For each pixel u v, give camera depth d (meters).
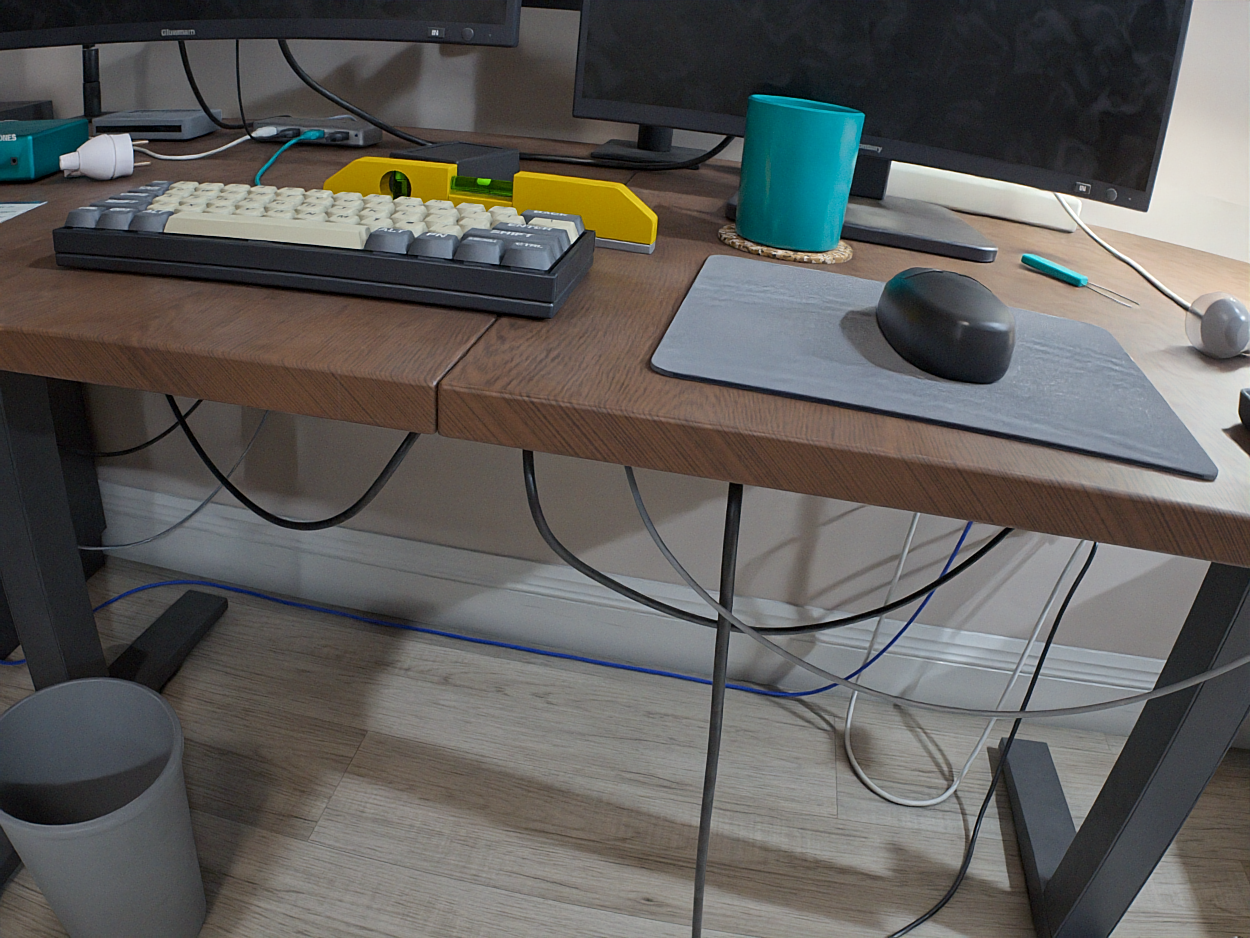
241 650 1.314
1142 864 0.857
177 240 0.454
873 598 1.287
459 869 1.023
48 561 0.932
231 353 0.382
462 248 0.441
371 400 0.380
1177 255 0.867
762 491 1.239
